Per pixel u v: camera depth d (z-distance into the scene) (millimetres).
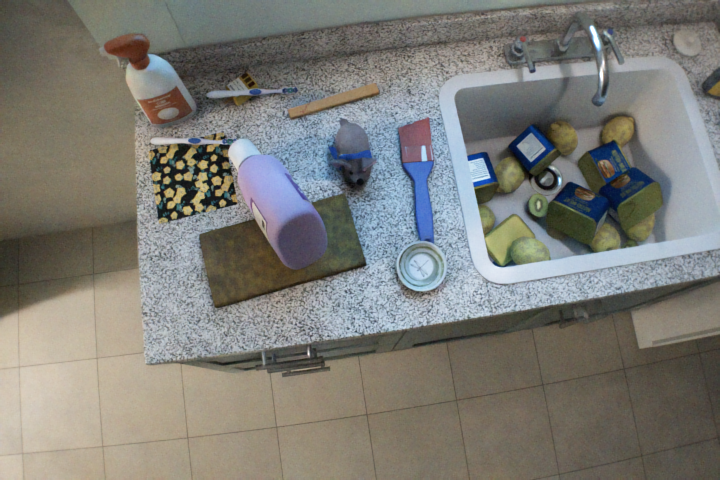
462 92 1255
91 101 1300
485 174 1347
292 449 1899
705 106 1235
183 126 1218
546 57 1246
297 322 1106
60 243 2092
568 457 1886
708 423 1909
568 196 1343
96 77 1212
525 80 1243
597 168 1392
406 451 1897
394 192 1176
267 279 1115
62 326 2008
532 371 1967
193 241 1149
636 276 1128
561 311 1408
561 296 1118
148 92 1074
